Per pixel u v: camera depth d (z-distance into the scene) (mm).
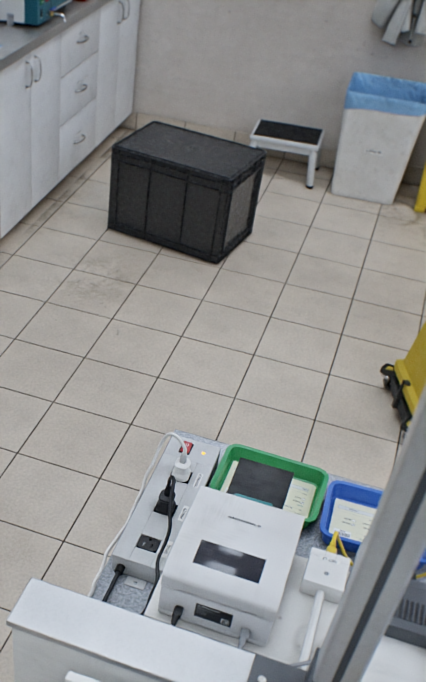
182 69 4638
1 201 3592
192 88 4685
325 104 4464
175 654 954
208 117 4756
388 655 1088
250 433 2942
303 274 3775
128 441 2888
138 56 4685
